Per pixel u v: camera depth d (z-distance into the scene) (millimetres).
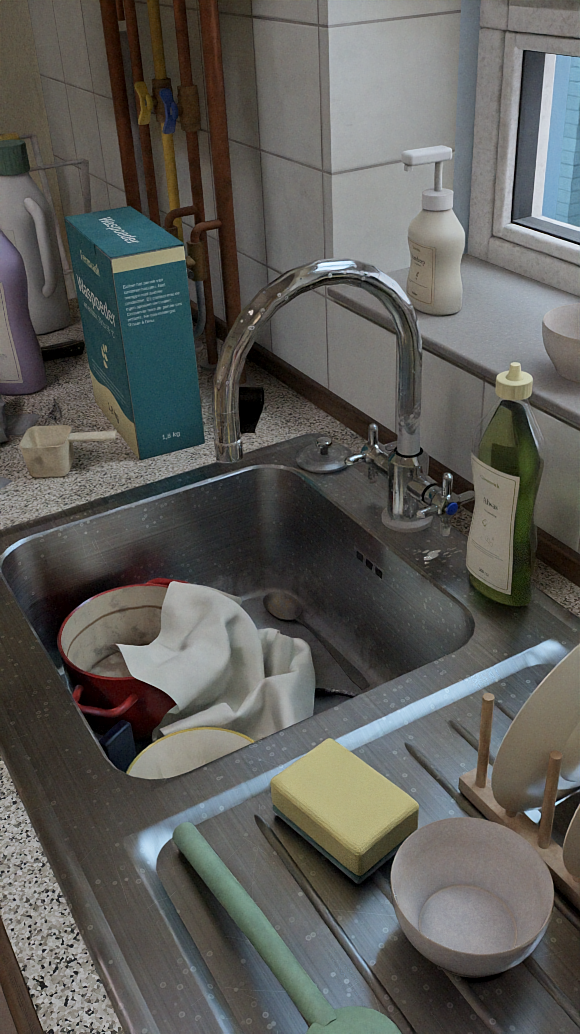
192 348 1132
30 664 859
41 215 1425
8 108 2154
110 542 1087
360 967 606
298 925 635
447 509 946
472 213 1212
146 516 1098
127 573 1114
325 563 1121
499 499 841
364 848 641
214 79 1124
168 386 1141
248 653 1025
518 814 683
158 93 1258
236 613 1020
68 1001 594
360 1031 525
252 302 817
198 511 1130
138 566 1118
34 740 780
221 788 728
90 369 1287
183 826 683
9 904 654
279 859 679
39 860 683
